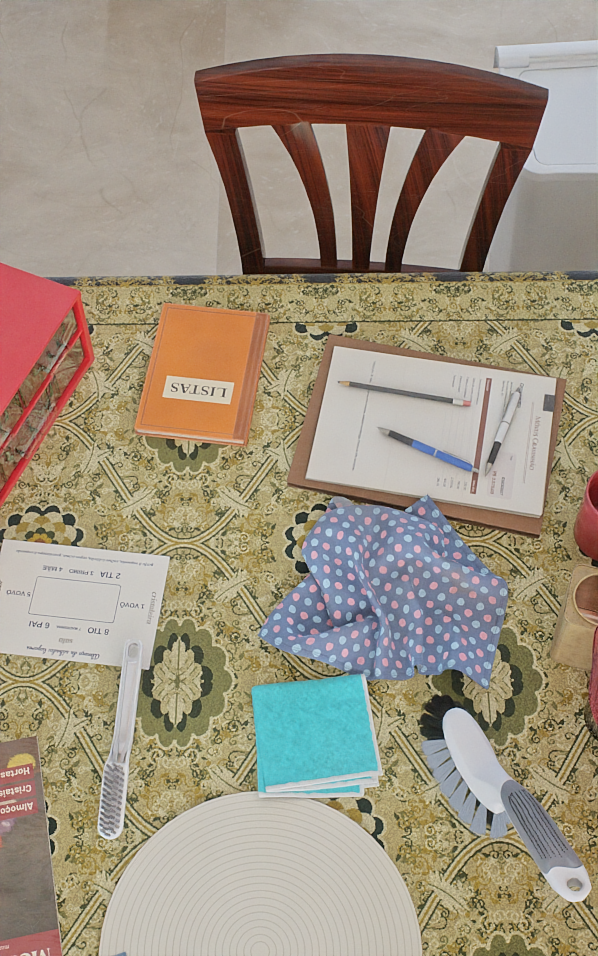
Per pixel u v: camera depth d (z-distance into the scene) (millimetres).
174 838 1489
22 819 1503
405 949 1421
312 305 1872
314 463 1720
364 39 3253
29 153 3088
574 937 1427
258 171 3039
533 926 1434
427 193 2991
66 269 2907
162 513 1708
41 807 1509
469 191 2990
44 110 3158
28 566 1673
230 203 2059
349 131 1985
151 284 1895
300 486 1720
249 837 1488
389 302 1870
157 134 3108
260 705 1560
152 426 1760
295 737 1540
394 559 1639
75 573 1666
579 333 1836
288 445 1756
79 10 3335
